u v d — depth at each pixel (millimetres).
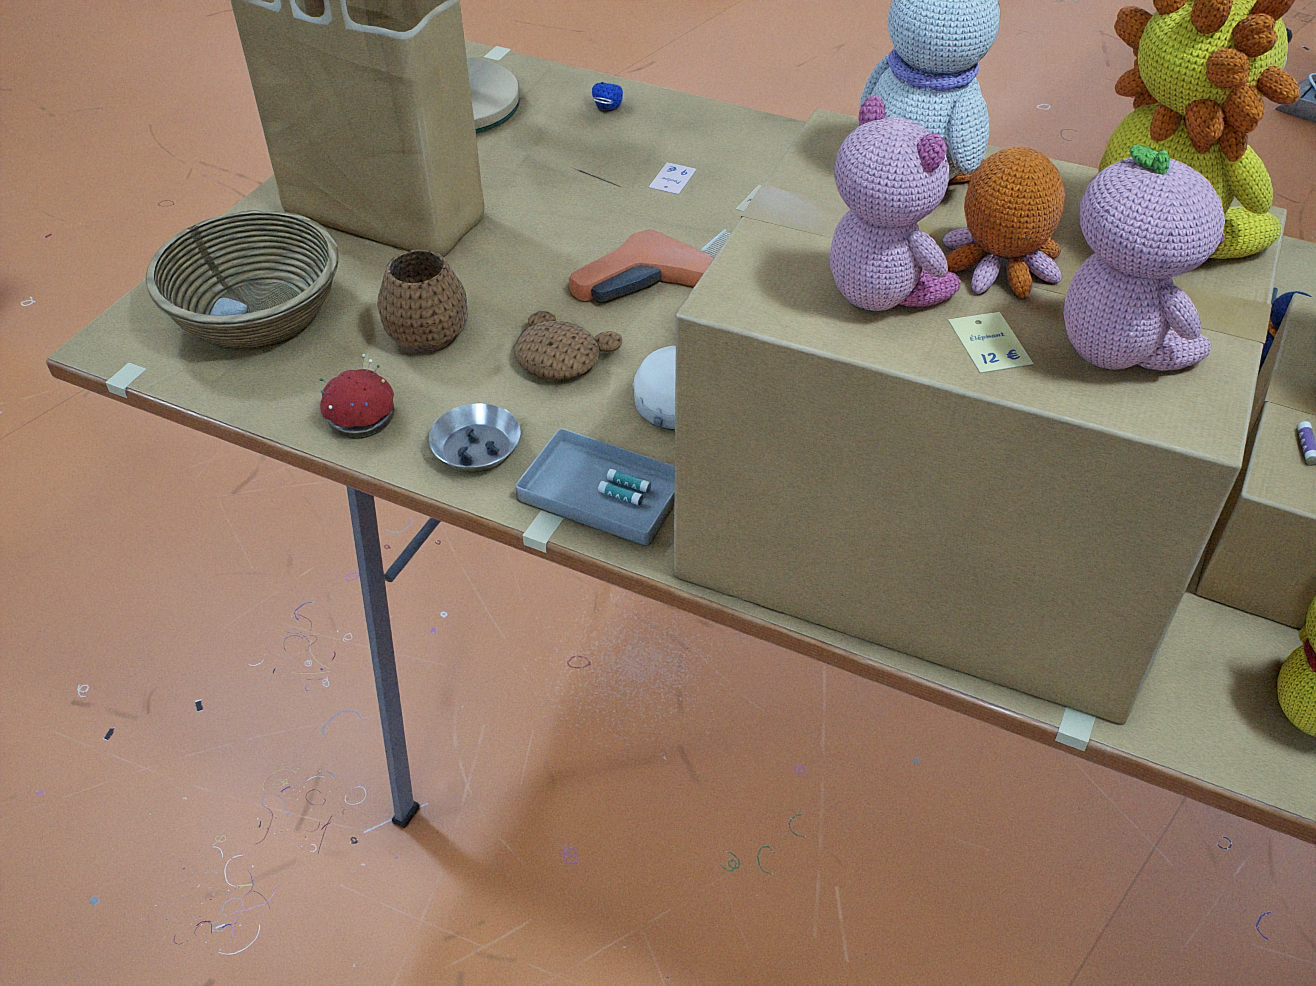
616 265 1452
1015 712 1072
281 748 1937
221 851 1820
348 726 1963
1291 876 1789
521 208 1575
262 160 3049
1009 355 920
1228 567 1117
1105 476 894
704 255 1464
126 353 1390
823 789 1886
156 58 3389
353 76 1367
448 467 1269
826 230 1026
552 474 1258
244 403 1335
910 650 1105
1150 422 873
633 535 1192
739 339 946
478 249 1518
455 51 1390
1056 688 1062
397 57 1322
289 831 1842
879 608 1084
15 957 1716
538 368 1337
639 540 1193
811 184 1072
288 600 2132
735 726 1961
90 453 2372
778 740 1943
